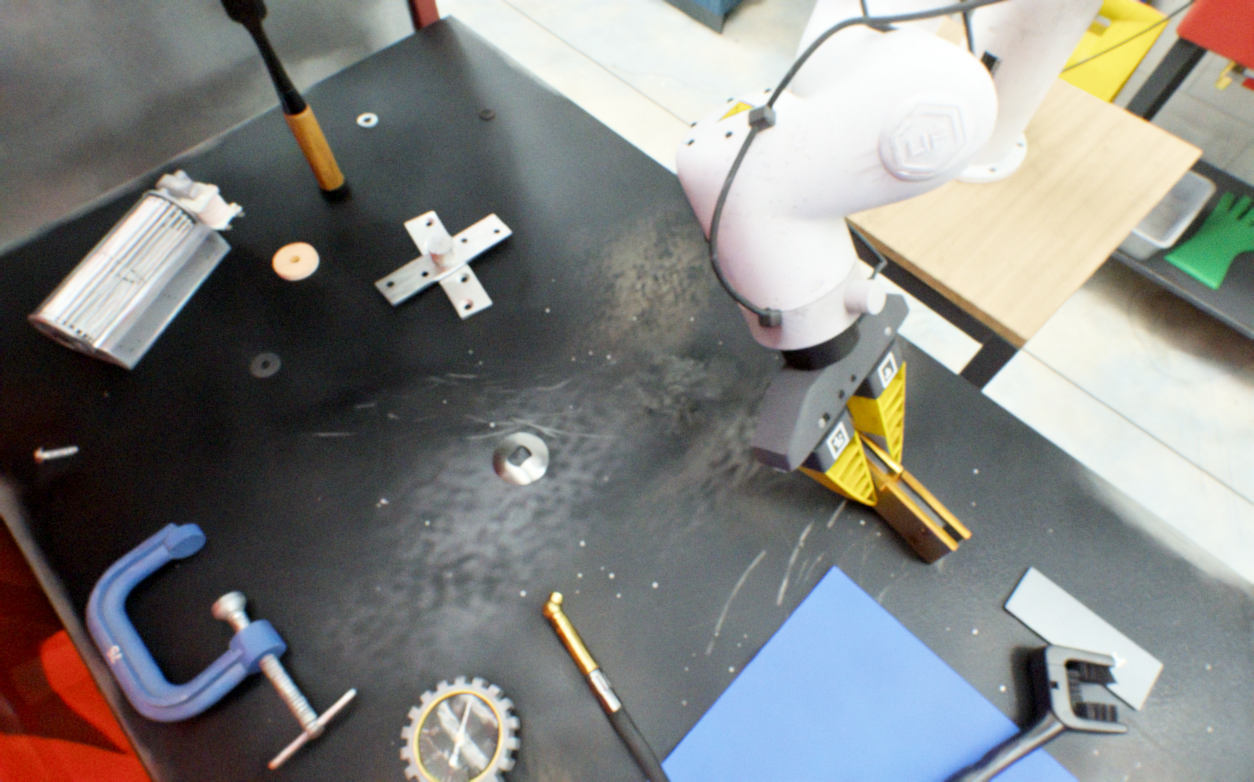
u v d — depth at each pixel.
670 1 2.253
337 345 0.596
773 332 0.406
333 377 0.581
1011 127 0.674
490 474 0.539
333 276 0.633
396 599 0.492
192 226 0.639
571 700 0.461
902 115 0.308
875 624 0.483
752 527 0.521
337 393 0.573
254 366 0.582
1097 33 1.408
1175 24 1.699
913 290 0.689
